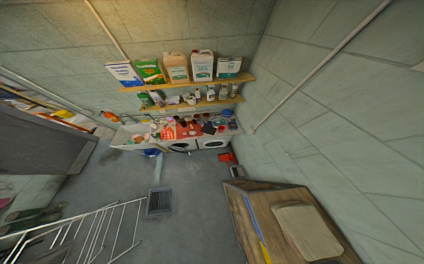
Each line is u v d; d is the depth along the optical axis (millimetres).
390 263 386
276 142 860
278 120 797
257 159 1216
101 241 1333
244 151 1553
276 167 914
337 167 491
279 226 546
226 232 1340
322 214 570
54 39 699
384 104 341
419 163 302
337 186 504
